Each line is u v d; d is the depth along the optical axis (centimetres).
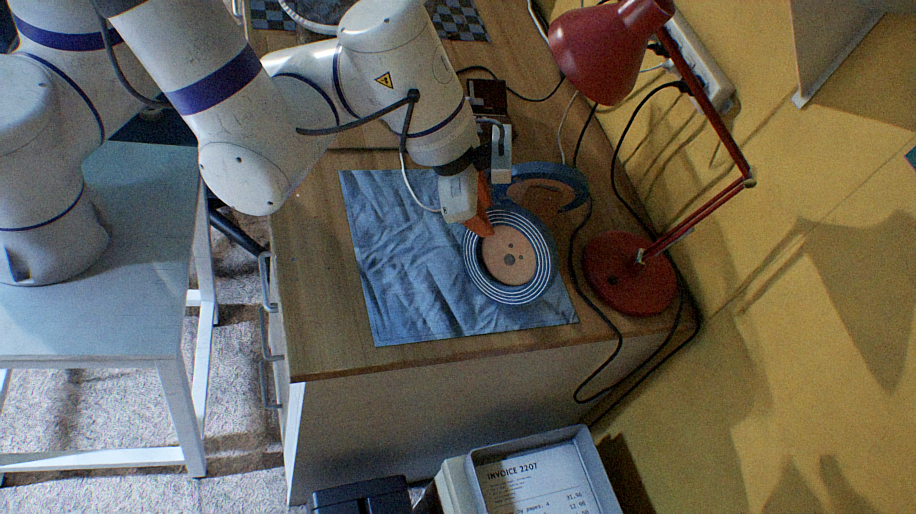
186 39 55.7
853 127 77.1
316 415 97.7
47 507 127.0
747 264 94.9
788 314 88.4
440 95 70.1
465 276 96.5
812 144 82.8
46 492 128.5
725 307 99.8
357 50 64.8
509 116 121.9
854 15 72.2
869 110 75.0
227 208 181.5
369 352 84.9
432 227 100.4
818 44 74.9
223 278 168.2
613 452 132.7
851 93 77.0
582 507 115.1
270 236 92.0
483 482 113.0
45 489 128.8
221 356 155.6
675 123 107.5
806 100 82.5
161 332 91.0
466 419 119.7
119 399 143.2
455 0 140.5
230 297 165.5
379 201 100.6
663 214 112.3
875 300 76.1
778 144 87.9
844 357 80.6
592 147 123.1
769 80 88.5
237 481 139.9
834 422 82.6
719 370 102.0
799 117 84.3
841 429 81.6
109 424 139.5
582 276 102.9
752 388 95.6
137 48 56.3
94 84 82.6
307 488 131.1
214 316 154.8
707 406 105.1
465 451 139.2
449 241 99.6
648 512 122.5
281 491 141.2
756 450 95.7
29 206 80.1
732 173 96.3
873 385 77.0
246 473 141.4
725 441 101.7
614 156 107.9
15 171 75.0
